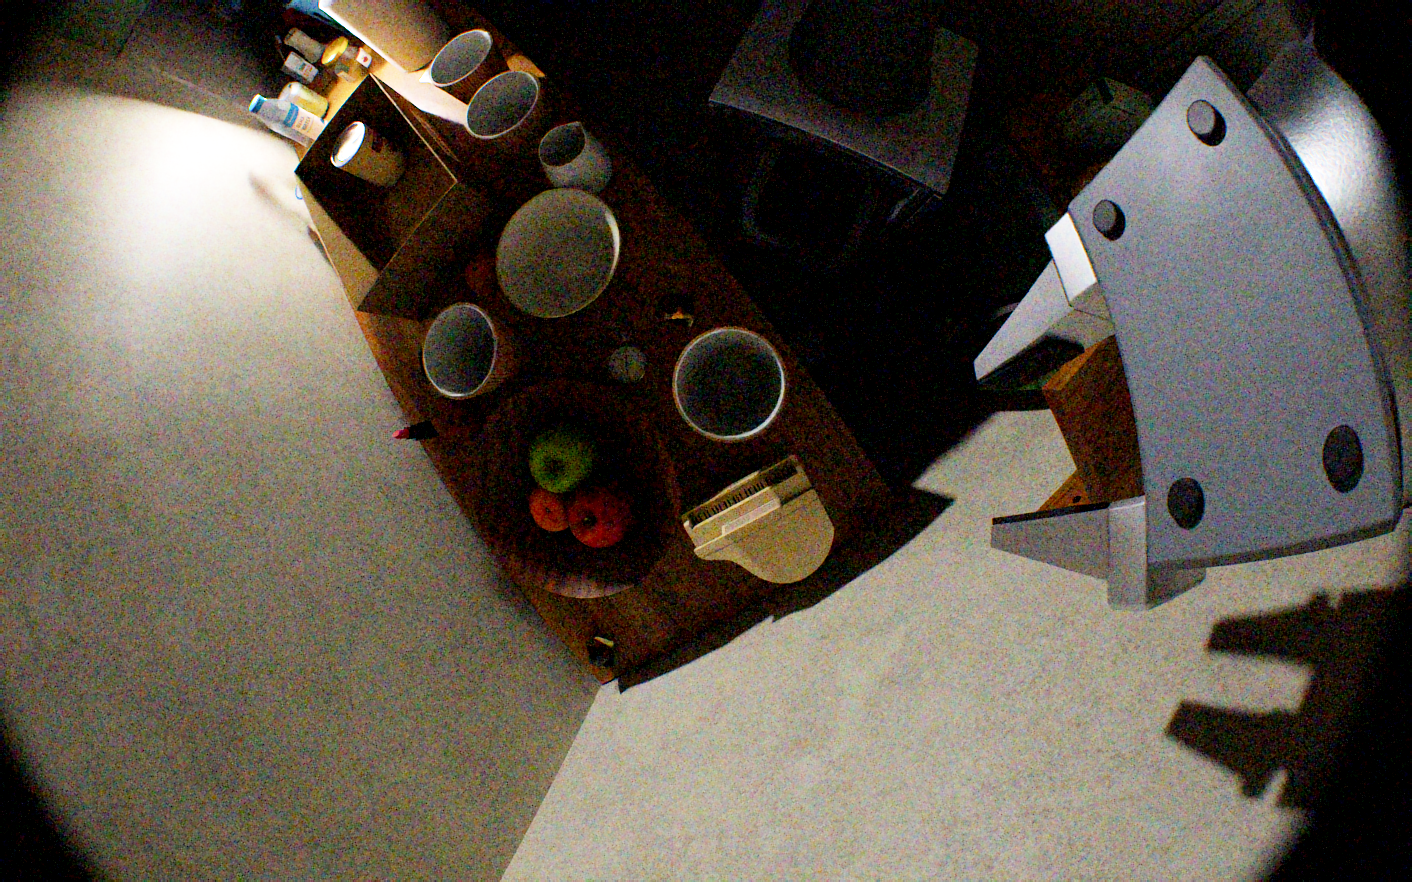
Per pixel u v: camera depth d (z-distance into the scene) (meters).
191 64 0.279
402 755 0.248
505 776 0.314
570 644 0.543
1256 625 0.050
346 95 0.560
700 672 0.429
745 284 1.367
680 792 0.256
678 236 0.489
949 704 0.188
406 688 0.305
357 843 0.149
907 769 0.166
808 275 1.331
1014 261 0.686
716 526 0.426
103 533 0.109
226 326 0.320
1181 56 0.363
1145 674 0.096
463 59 0.442
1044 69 0.883
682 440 0.503
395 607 0.360
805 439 0.483
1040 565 0.224
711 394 0.492
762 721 0.291
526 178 0.512
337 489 0.383
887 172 0.550
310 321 0.469
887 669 0.257
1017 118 0.463
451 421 0.485
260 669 0.191
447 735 0.302
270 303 0.405
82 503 0.097
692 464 0.503
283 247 0.469
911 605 0.302
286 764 0.155
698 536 0.429
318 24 0.578
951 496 0.398
